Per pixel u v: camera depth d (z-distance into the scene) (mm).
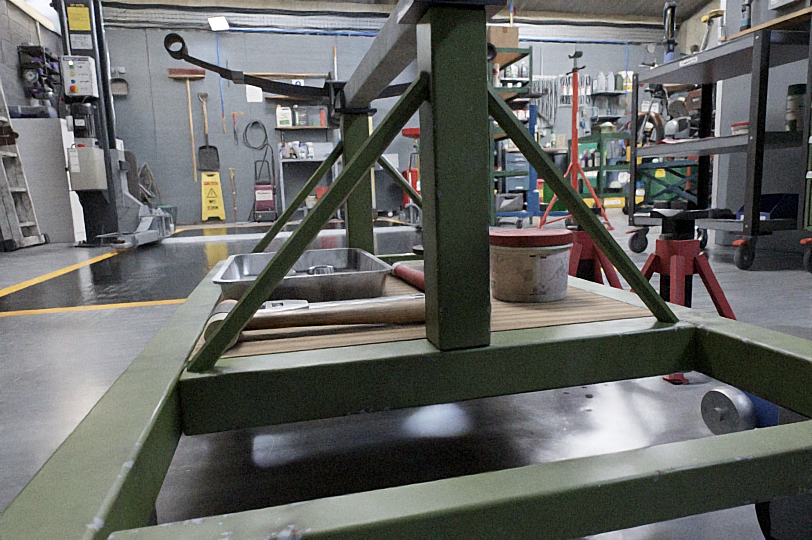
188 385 441
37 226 4565
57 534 238
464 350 494
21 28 5235
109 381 1055
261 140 7512
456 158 467
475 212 478
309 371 462
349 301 672
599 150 6013
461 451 723
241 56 7309
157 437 363
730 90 2809
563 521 280
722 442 321
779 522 474
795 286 1745
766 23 2454
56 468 297
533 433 768
